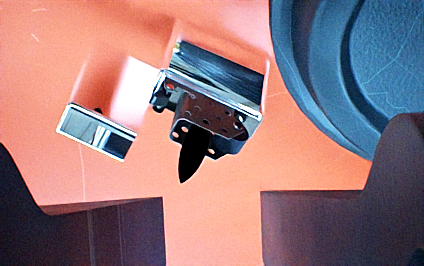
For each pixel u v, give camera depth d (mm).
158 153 349
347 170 342
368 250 69
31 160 360
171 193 361
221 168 350
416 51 219
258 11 306
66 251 77
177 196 361
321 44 216
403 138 59
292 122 332
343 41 216
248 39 313
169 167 353
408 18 214
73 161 357
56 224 75
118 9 313
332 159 340
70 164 358
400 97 228
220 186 355
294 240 101
